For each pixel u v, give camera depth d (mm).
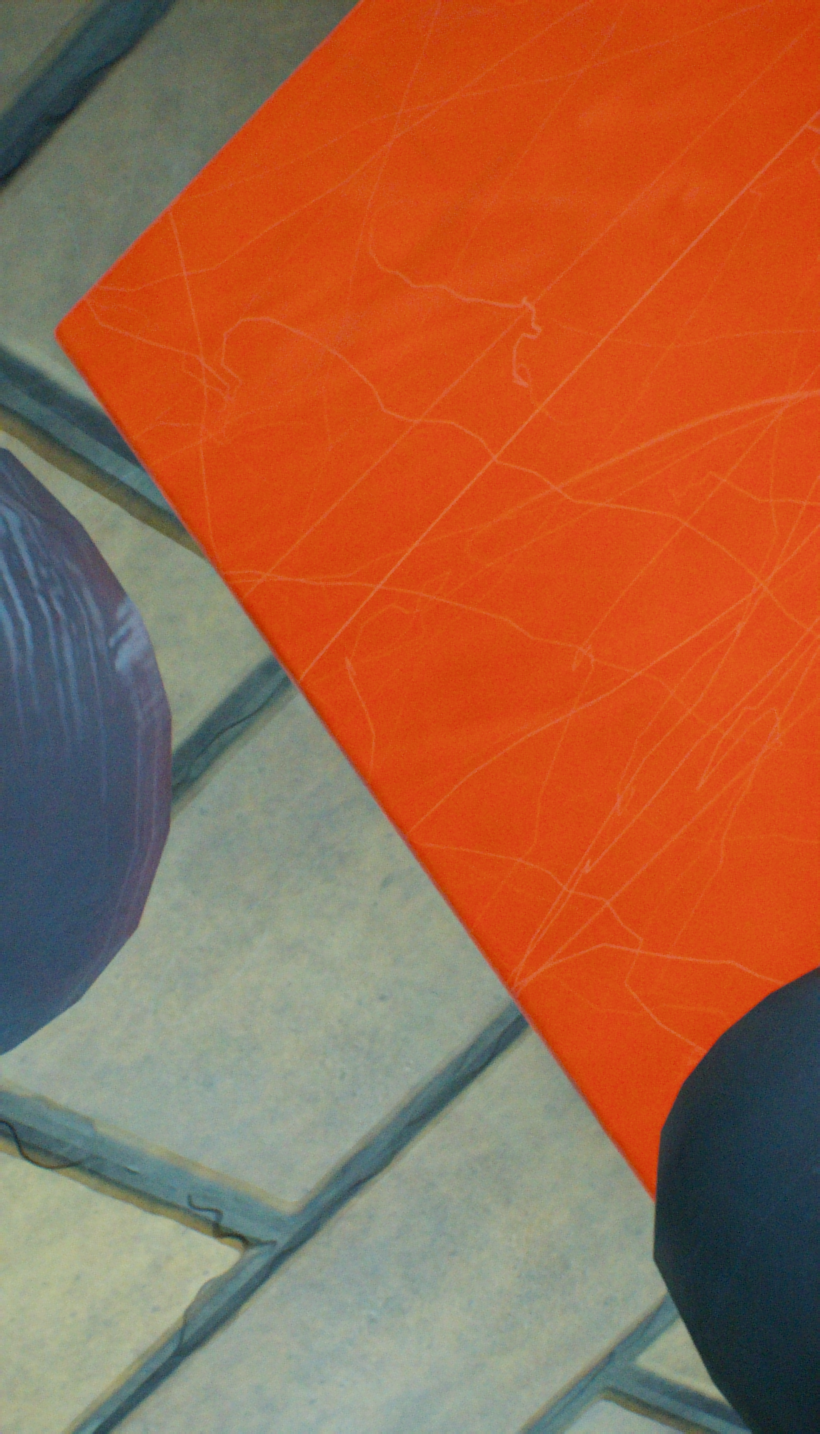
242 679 527
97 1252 598
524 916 273
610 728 275
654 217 292
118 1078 572
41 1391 616
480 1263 652
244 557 306
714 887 263
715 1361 104
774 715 266
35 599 94
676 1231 105
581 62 304
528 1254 657
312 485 304
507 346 297
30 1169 576
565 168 301
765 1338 101
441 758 284
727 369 282
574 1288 671
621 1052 263
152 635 513
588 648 279
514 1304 665
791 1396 100
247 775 540
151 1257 606
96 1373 620
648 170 295
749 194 287
